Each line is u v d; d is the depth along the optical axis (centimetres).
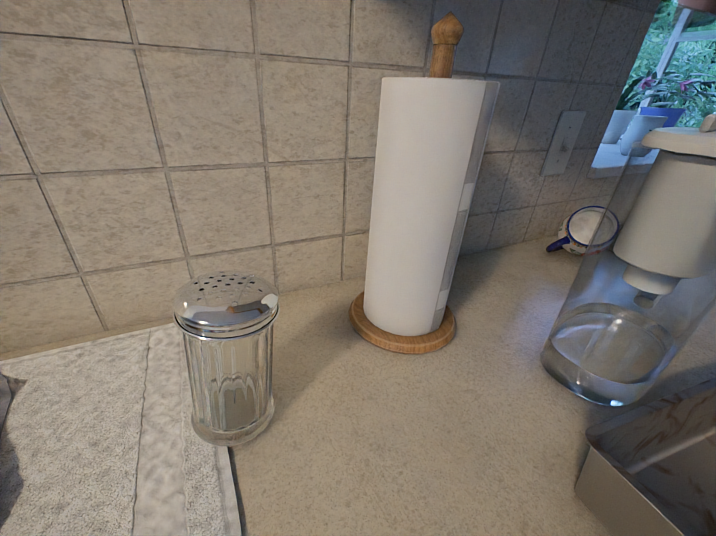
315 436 29.6
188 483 25.3
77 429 28.8
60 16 26.6
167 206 36.9
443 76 29.9
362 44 37.6
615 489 22.3
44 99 28.5
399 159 30.7
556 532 23.8
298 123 38.7
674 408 26.5
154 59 30.4
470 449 29.1
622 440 25.3
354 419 31.3
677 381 37.3
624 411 33.4
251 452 28.1
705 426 31.2
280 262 46.9
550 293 53.0
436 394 34.3
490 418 32.0
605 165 70.3
